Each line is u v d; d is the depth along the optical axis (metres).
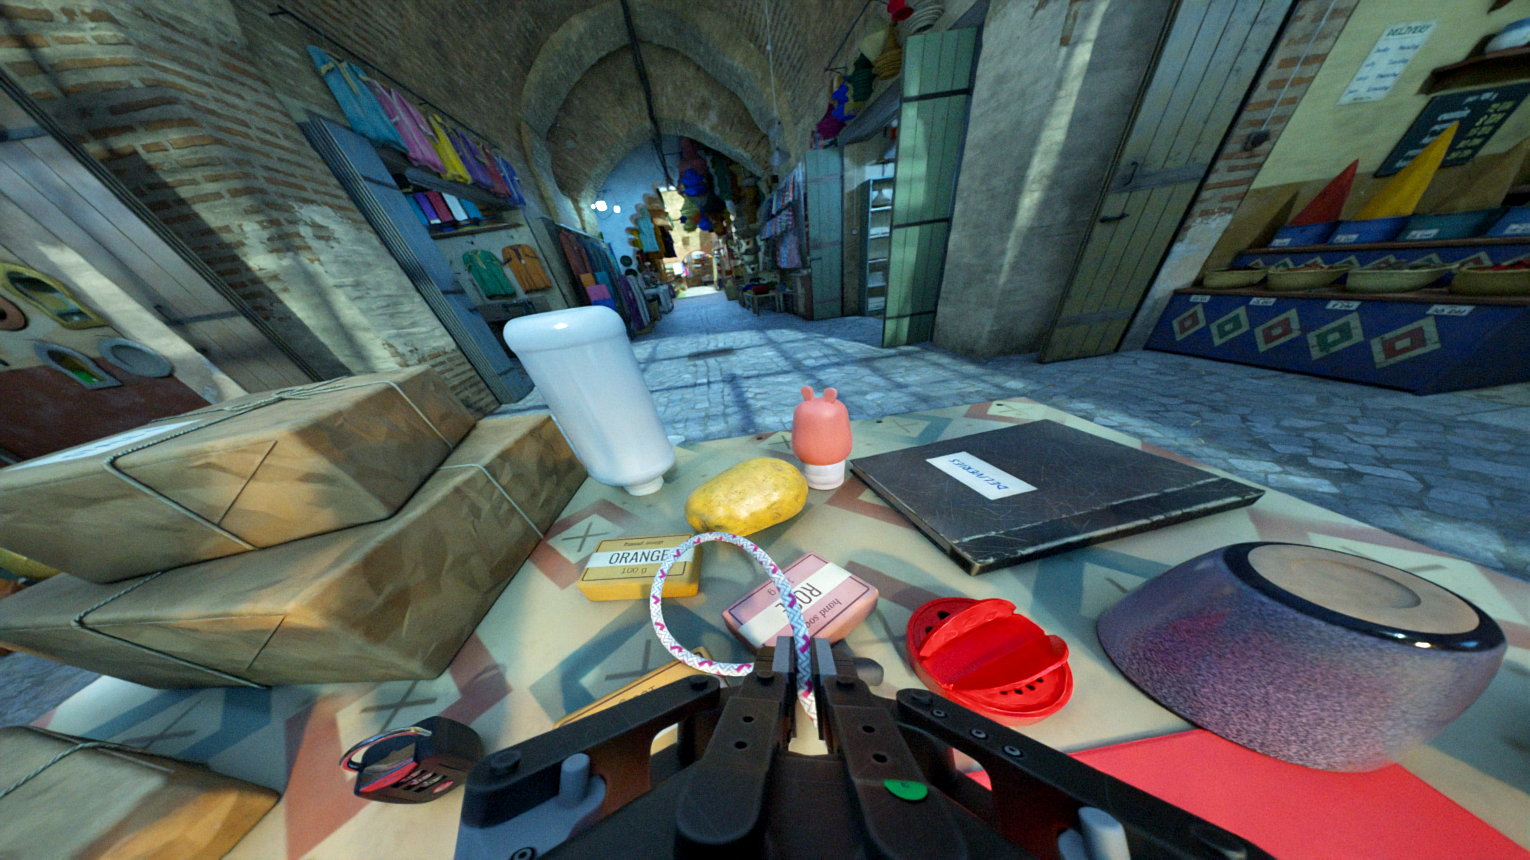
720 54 5.121
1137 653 0.165
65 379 2.025
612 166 7.680
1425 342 1.474
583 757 0.072
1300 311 1.766
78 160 1.466
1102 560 0.232
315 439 0.187
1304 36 1.549
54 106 1.571
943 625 0.171
